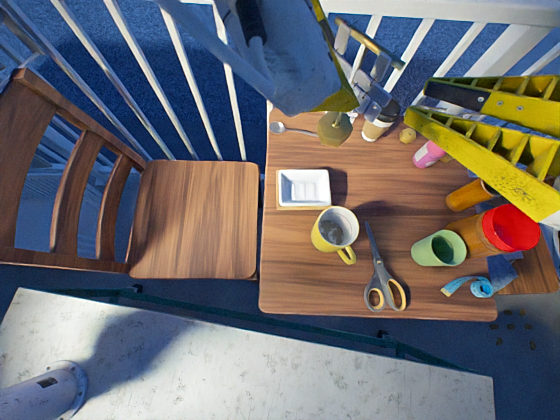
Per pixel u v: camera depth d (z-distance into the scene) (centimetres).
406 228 58.8
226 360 58.5
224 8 8.9
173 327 60.1
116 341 58.8
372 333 116.3
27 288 61.7
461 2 46.2
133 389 56.1
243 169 90.5
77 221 64.1
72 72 67.9
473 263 56.9
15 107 51.2
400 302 53.8
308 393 57.1
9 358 57.0
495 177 14.7
